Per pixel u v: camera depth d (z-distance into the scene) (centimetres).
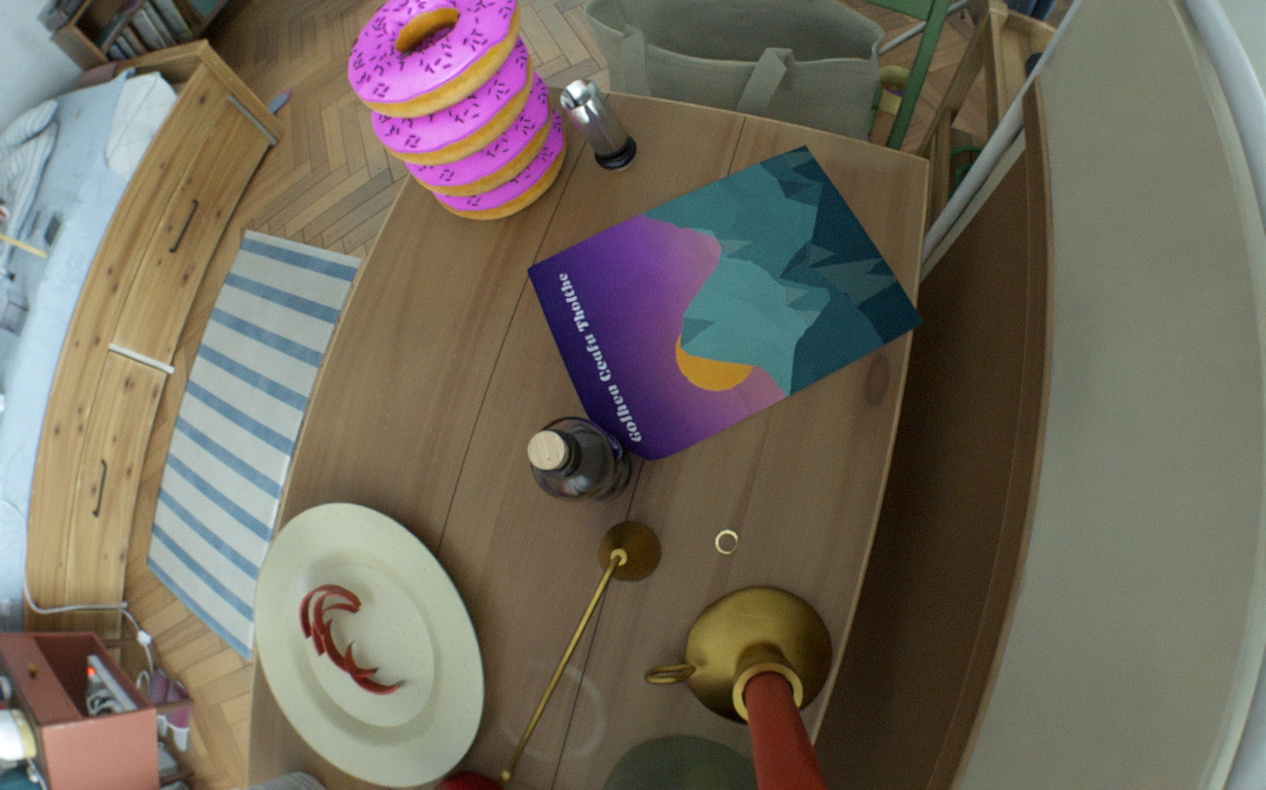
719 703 25.4
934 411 35.9
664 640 27.4
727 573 28.4
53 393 68.1
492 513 29.7
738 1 56.7
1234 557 7.8
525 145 29.9
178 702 77.8
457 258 34.7
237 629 91.2
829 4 50.0
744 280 33.3
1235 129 10.2
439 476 30.4
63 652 58.0
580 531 29.3
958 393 32.1
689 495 29.8
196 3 136.6
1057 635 13.9
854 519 29.0
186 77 103.8
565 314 33.0
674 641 27.3
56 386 69.1
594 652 27.2
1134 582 11.2
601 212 35.3
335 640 26.7
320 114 137.0
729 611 27.0
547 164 33.4
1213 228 10.7
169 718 76.3
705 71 46.6
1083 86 19.5
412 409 31.7
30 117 70.3
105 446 86.9
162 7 126.8
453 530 29.4
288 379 110.3
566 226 35.1
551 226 35.1
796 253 33.7
